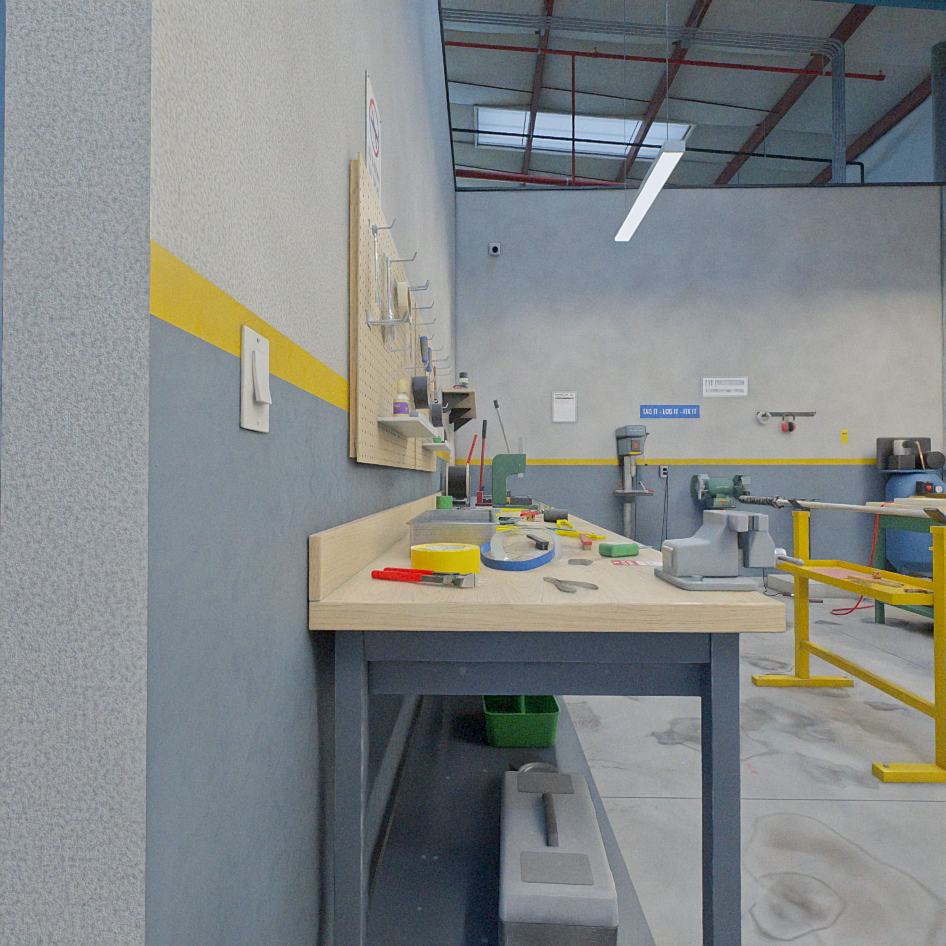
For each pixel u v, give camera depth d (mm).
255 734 645
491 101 7519
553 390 5526
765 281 5494
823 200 5492
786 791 1902
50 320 442
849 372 5464
